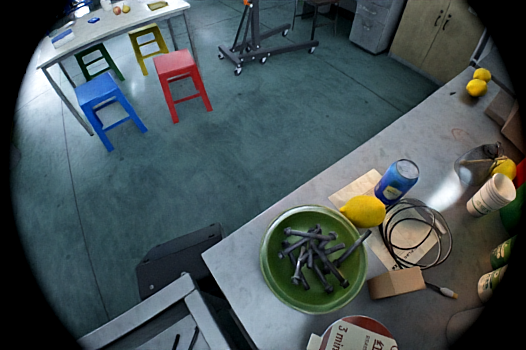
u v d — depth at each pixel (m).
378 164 0.624
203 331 0.402
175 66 1.627
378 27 2.280
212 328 0.406
